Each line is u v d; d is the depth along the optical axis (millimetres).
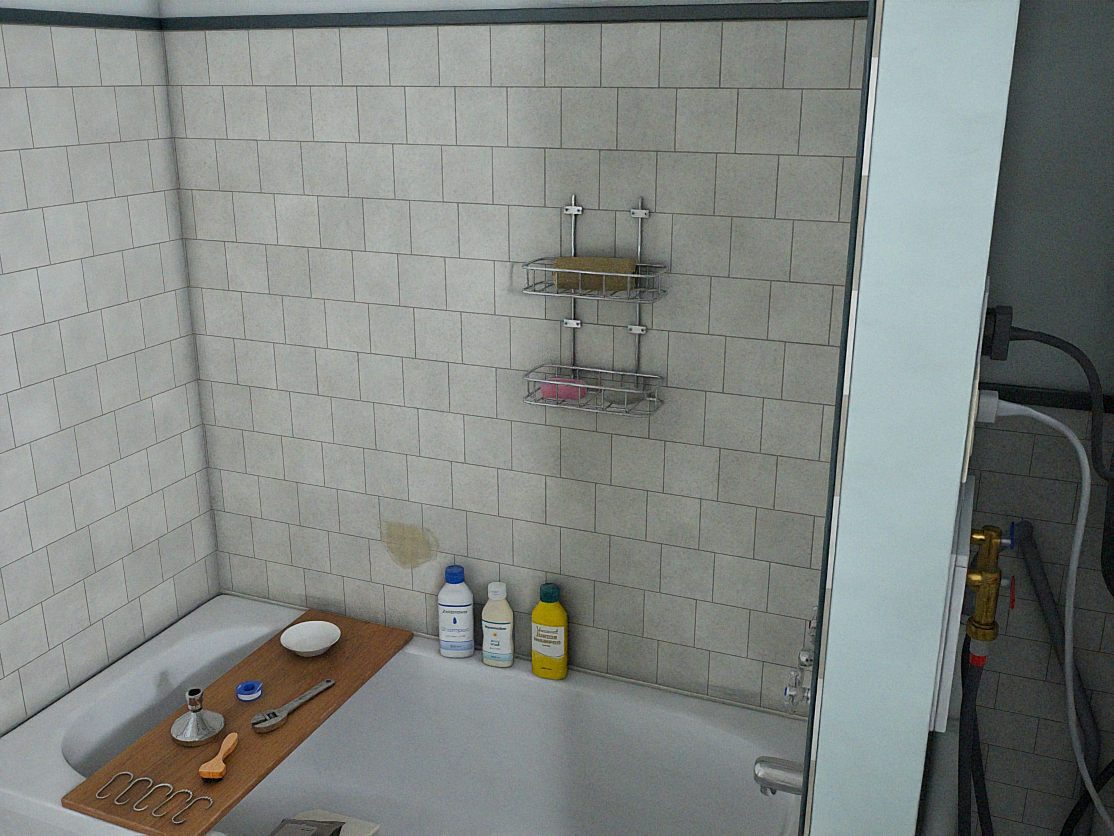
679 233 1888
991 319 1225
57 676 2128
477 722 2287
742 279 1868
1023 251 1687
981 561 1406
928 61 940
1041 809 1935
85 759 2077
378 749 2399
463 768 2322
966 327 992
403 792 2379
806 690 1503
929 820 1680
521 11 1876
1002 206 1680
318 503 2383
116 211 2131
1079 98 1597
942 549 1061
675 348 1953
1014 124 1641
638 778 2157
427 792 2359
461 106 1978
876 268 1008
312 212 2170
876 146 977
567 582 2189
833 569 1114
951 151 954
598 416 2053
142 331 2237
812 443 1904
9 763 1929
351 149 2094
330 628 2324
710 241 1871
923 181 970
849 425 1061
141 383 2252
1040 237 1672
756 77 1762
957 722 1603
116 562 2244
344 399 2273
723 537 2024
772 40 1736
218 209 2258
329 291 2209
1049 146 1631
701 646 2110
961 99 939
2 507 1958
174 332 2327
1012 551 1822
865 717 1145
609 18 1820
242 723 2022
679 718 2089
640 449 2038
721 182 1834
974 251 971
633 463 2053
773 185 1802
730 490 1991
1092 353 1691
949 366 1008
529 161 1958
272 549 2476
